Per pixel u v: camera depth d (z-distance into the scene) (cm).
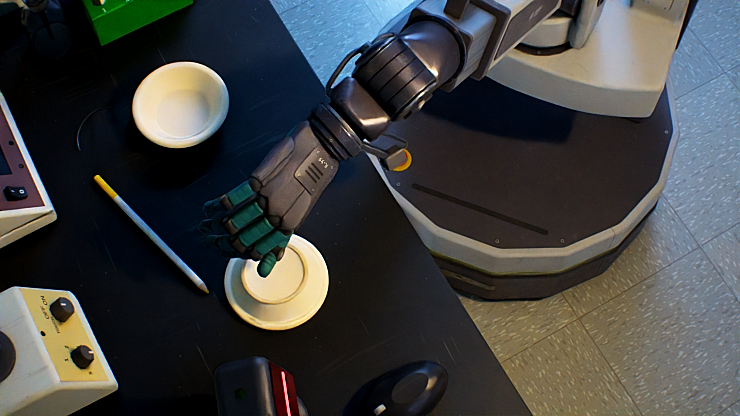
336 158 114.5
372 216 125.3
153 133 126.1
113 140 129.1
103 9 130.0
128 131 129.7
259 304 117.9
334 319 120.0
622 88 165.4
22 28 136.0
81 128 129.8
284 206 111.2
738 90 237.7
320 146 112.7
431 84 113.5
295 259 119.7
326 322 119.8
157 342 118.5
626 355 211.6
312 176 112.6
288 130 129.9
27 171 122.7
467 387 116.8
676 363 210.9
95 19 129.7
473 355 118.4
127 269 122.2
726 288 217.7
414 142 202.7
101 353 114.9
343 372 117.4
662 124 205.0
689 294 217.1
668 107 206.6
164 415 115.0
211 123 127.3
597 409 206.9
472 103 206.3
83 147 128.7
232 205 110.7
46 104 131.2
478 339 119.2
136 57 134.1
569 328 213.9
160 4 134.1
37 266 122.1
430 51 117.5
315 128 112.9
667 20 169.6
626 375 209.8
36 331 108.2
